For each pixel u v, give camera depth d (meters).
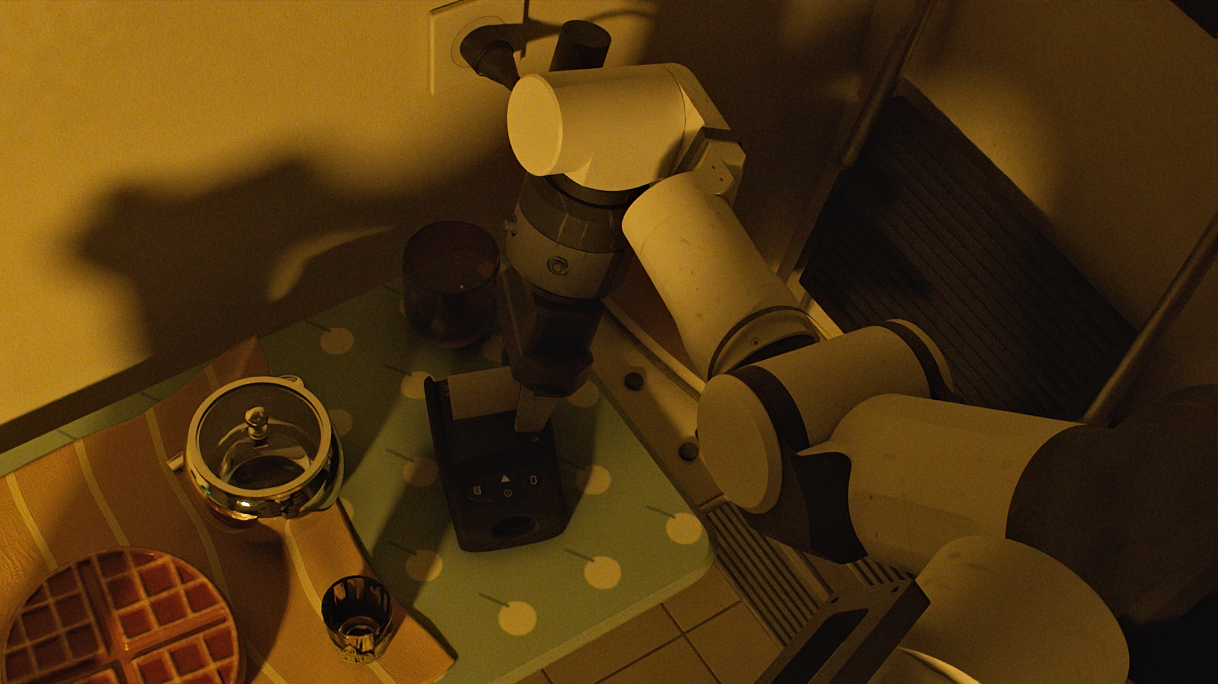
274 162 1.059
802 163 1.532
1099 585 0.492
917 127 1.322
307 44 0.988
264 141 1.035
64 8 0.838
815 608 1.752
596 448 1.096
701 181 0.845
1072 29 1.158
